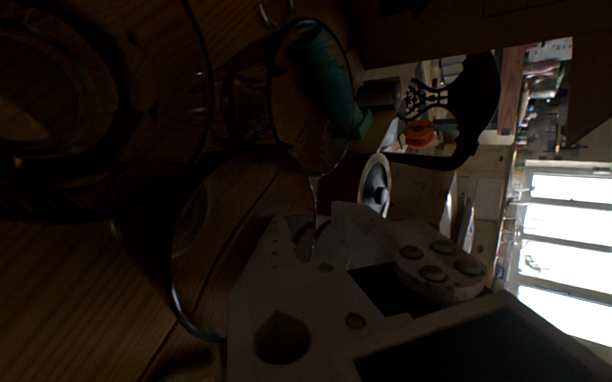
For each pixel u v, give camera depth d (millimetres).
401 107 378
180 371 196
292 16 248
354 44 351
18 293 134
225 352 207
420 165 1007
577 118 343
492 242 2939
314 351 55
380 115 359
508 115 2395
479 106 793
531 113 3825
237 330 65
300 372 51
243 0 213
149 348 189
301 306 66
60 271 146
